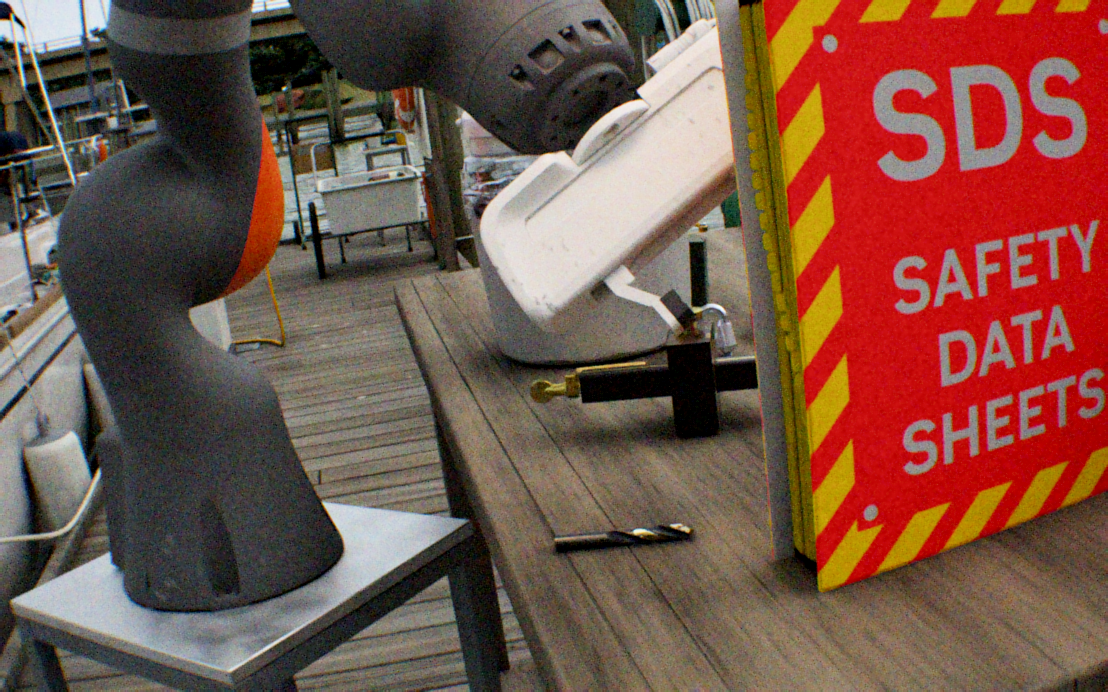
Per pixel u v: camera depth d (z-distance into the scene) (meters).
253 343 6.011
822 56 0.564
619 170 0.675
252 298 7.476
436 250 7.894
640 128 0.678
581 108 0.713
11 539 2.953
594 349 1.144
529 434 0.967
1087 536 0.623
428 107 6.775
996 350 0.628
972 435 0.632
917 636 0.553
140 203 1.067
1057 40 0.609
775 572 0.653
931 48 0.583
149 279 1.076
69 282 1.083
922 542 0.633
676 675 0.557
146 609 1.140
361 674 2.422
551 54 0.672
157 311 1.088
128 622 1.111
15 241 6.063
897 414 0.612
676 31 3.960
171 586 1.127
